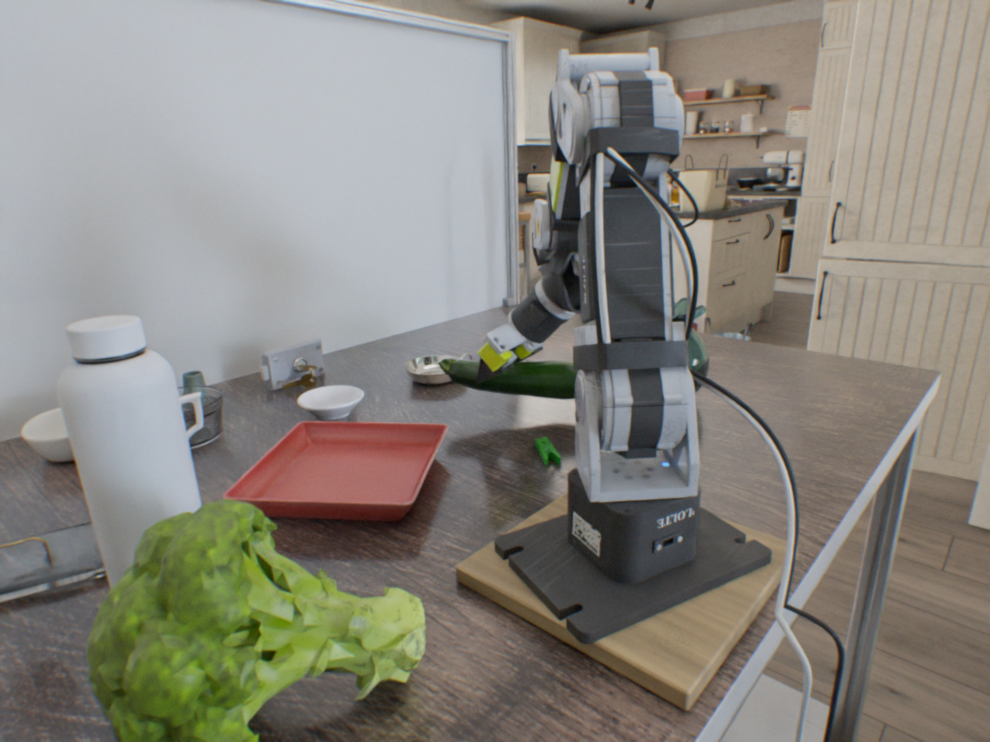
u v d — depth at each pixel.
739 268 4.188
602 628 0.410
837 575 1.926
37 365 0.793
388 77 1.096
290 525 0.581
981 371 2.039
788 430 0.754
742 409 0.464
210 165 0.902
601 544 0.459
